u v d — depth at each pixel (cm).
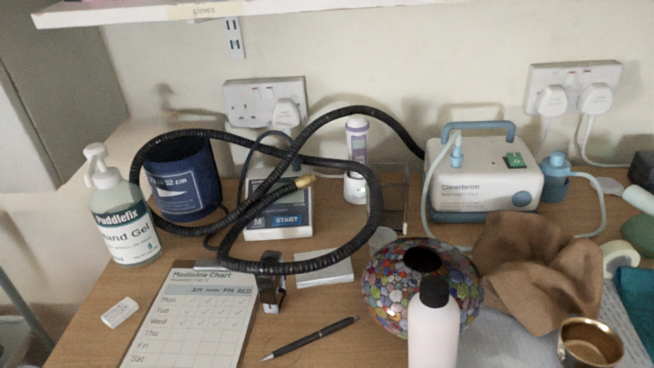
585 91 75.8
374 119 84.4
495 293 58.8
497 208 71.3
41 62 62.1
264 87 78.1
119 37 77.1
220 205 79.4
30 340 109.4
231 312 61.5
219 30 75.8
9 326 114.5
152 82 81.7
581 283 57.4
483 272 64.6
